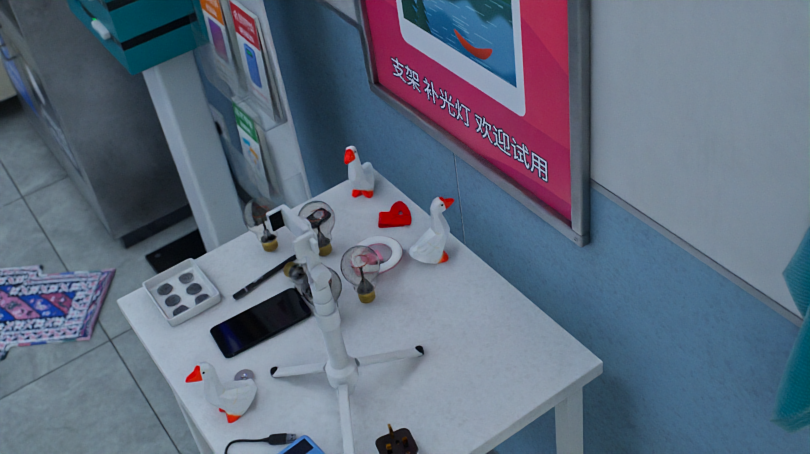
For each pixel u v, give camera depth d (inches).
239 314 57.79
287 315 57.15
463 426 49.96
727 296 43.32
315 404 52.28
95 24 79.64
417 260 59.92
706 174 40.72
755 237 39.94
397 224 62.41
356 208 64.51
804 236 37.19
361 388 52.73
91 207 116.89
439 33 54.20
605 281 51.78
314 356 54.93
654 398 53.15
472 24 50.72
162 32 78.11
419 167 65.73
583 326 56.28
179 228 111.70
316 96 76.42
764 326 42.07
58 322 101.49
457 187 62.07
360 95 68.67
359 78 67.40
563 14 43.59
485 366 52.81
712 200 41.18
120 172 104.54
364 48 62.68
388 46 60.57
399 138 66.33
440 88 57.21
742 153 38.27
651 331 50.17
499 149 54.54
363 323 56.41
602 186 47.78
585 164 47.51
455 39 52.98
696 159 40.82
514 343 53.80
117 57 80.14
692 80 38.77
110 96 99.42
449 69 55.17
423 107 60.37
